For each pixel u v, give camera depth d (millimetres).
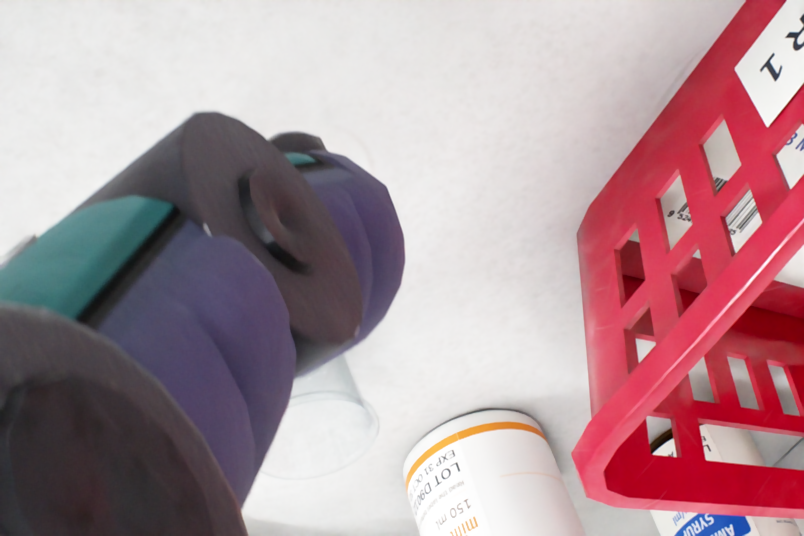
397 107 306
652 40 312
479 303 372
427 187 329
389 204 66
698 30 314
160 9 265
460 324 377
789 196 259
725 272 272
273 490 416
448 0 285
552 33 301
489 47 299
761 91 290
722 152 344
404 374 387
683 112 322
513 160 331
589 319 335
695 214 301
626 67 317
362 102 301
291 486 417
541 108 319
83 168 291
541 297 378
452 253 352
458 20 291
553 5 295
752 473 359
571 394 423
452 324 375
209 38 274
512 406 418
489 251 355
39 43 261
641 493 326
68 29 261
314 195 56
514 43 301
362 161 316
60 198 296
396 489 437
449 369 392
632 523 510
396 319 366
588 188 347
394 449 417
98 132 285
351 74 294
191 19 269
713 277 285
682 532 436
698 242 295
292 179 55
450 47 296
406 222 337
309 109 298
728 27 314
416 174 325
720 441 448
